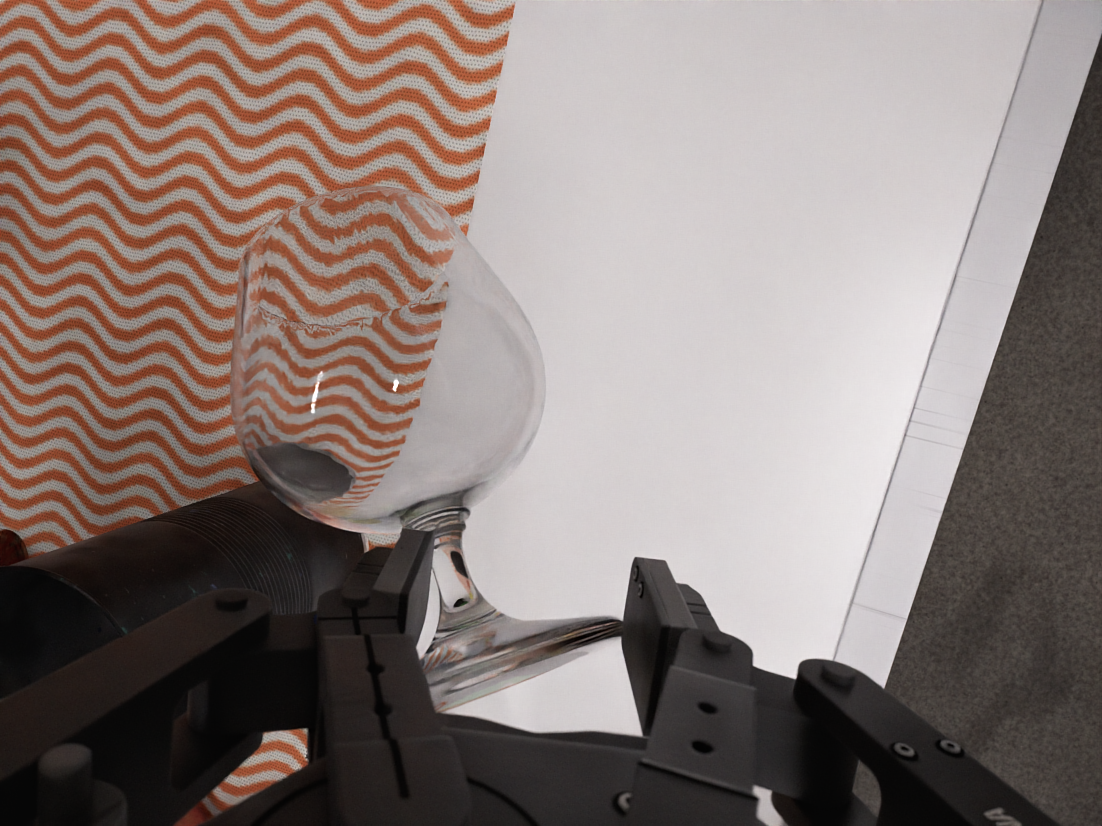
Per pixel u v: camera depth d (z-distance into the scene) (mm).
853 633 417
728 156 400
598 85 409
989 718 1155
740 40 392
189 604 115
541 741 94
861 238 391
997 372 1098
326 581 415
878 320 394
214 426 482
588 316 425
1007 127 374
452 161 430
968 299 386
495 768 87
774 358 407
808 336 402
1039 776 1150
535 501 444
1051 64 367
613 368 425
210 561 336
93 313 491
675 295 414
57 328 498
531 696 459
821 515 411
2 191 495
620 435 429
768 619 423
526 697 460
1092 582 1104
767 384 409
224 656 107
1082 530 1098
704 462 421
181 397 485
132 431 495
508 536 450
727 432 416
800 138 391
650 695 134
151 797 97
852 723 106
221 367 476
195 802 106
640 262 416
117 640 102
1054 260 1066
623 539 436
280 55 444
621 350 423
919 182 382
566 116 415
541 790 85
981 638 1145
